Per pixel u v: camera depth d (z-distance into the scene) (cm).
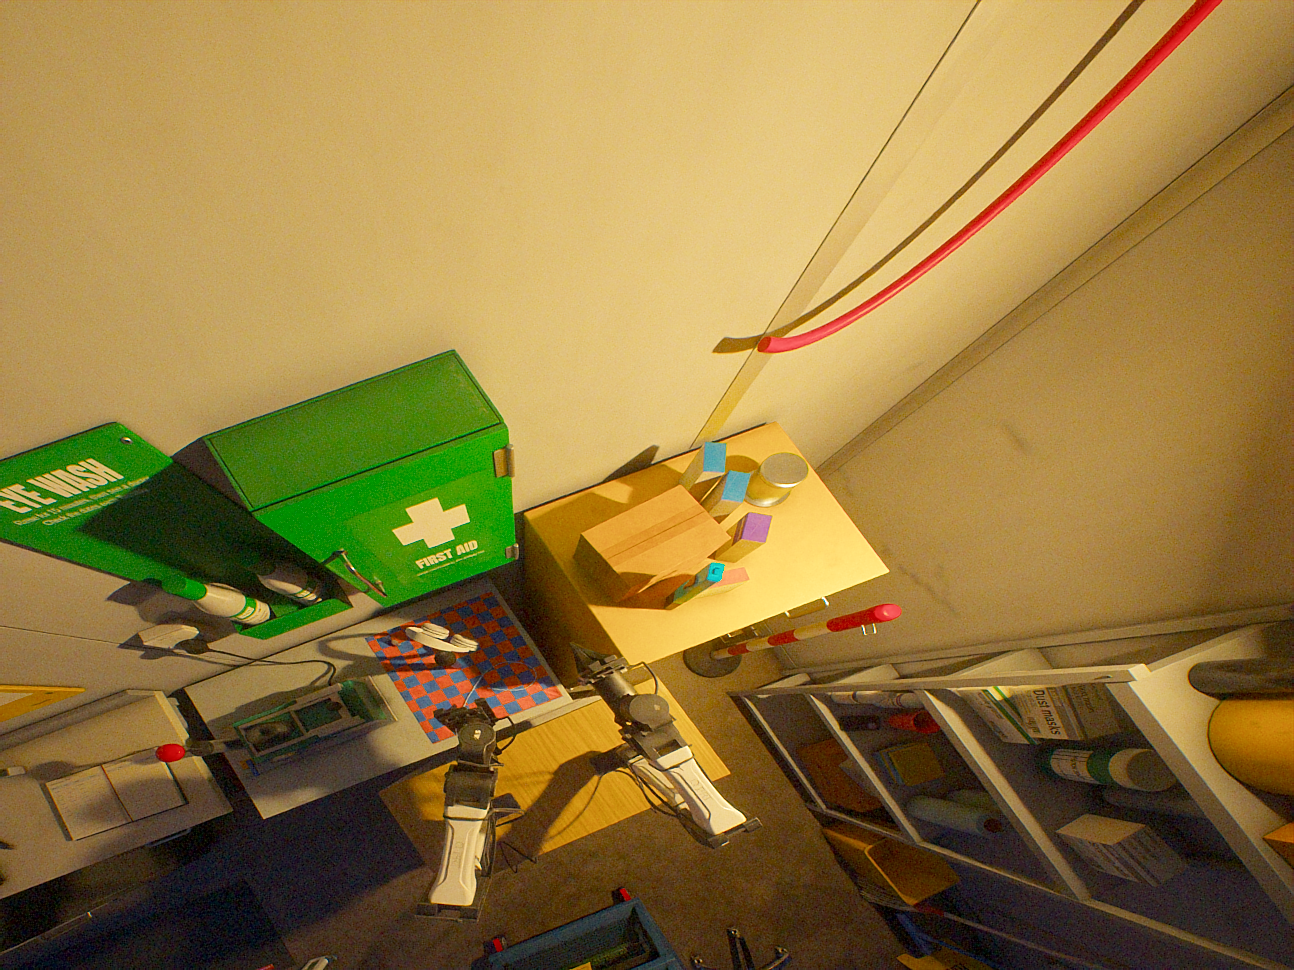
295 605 65.2
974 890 161.8
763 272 41.7
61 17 16.5
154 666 80.2
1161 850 82.8
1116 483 71.3
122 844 89.0
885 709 131.8
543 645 158.1
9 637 54.4
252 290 27.5
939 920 177.0
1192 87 39.1
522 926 176.2
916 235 44.4
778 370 60.0
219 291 26.9
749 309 46.0
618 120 26.0
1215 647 62.7
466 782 52.8
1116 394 66.0
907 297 54.4
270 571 53.8
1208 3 28.4
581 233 31.7
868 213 39.3
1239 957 70.7
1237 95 42.0
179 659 81.3
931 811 121.4
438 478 40.1
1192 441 62.5
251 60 19.0
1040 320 68.2
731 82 26.2
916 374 78.6
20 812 89.4
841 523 71.8
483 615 97.1
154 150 20.5
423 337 35.2
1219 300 54.6
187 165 21.4
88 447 33.1
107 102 18.7
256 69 19.3
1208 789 61.4
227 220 23.9
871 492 107.9
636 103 25.5
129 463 35.8
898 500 103.4
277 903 176.6
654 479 72.3
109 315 26.1
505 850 95.0
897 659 127.0
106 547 44.4
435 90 22.0
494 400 45.2
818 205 36.7
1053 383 70.9
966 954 150.2
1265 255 50.6
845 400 78.2
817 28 25.2
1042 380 71.8
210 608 56.1
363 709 85.7
